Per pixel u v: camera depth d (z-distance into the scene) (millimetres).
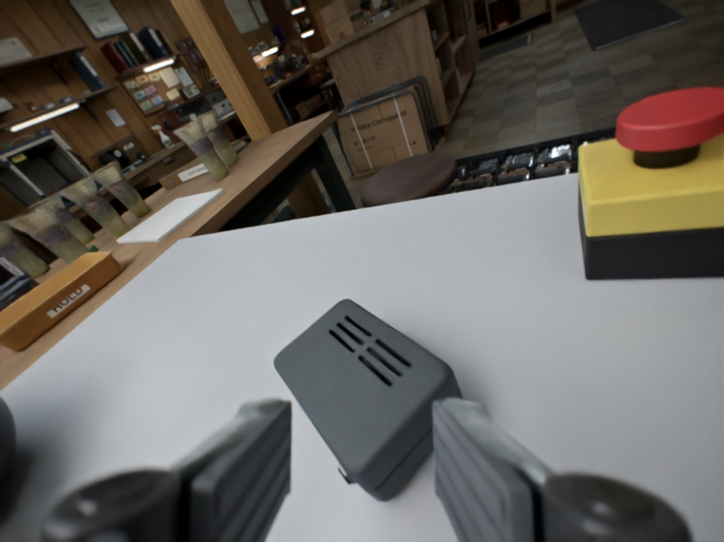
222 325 312
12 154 2251
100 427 268
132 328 388
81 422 284
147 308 415
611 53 2528
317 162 1162
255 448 62
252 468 59
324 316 199
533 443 139
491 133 2288
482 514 52
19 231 2646
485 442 59
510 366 169
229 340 288
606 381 146
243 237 472
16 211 2639
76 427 281
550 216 244
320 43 5830
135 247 783
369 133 2386
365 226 348
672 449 120
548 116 2131
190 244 548
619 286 178
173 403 254
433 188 952
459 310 210
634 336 156
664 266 166
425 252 271
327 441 137
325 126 1097
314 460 173
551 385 154
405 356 153
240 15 4676
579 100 2127
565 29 3619
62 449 266
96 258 702
